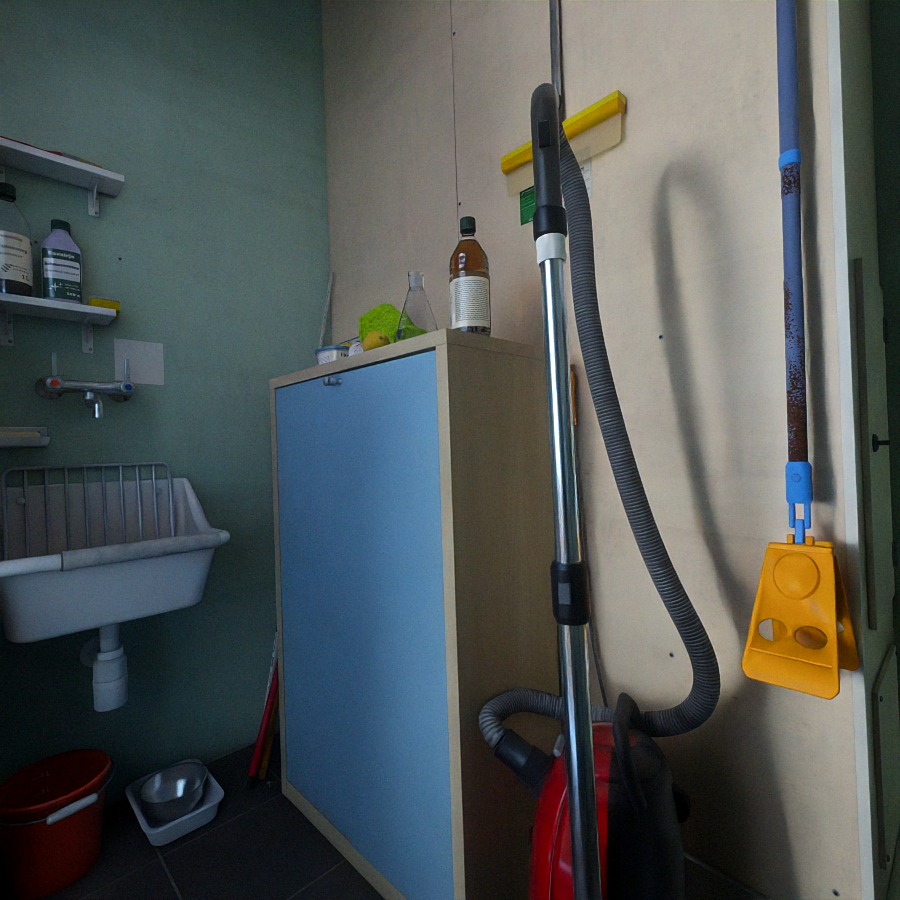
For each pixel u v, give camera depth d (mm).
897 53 1023
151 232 1439
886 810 823
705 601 917
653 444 981
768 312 837
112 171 1377
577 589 616
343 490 1101
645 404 991
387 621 997
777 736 839
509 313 1234
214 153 1567
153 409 1429
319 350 1361
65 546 1272
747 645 723
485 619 907
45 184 1276
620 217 1021
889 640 989
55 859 1066
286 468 1308
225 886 1068
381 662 1013
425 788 924
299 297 1752
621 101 997
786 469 758
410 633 947
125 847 1186
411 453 935
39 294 1261
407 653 954
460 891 860
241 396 1602
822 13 778
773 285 831
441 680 888
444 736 885
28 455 1237
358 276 1705
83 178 1287
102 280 1354
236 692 1566
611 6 1028
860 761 761
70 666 1283
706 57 899
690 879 935
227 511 1562
